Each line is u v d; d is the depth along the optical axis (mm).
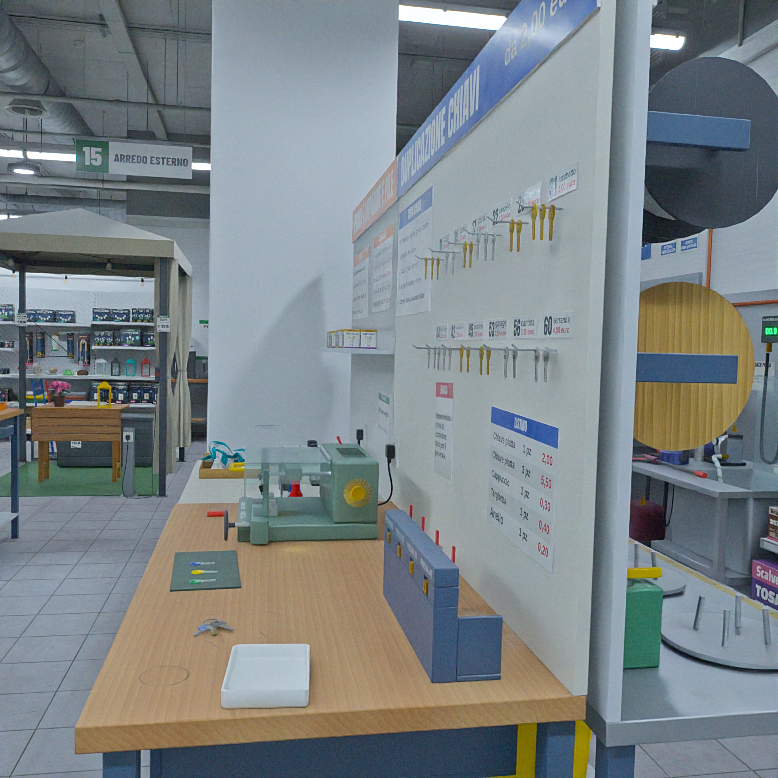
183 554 1637
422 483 1893
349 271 3427
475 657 1052
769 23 4159
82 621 3746
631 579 1211
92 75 8649
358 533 1809
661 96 1063
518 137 1254
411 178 2045
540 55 1148
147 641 1165
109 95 9334
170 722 922
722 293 4536
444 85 8685
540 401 1144
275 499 1973
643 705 1081
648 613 1200
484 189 1430
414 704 980
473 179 1501
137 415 8541
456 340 1606
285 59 3319
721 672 1201
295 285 3387
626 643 1197
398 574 1274
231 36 3273
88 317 10821
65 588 4238
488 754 1113
